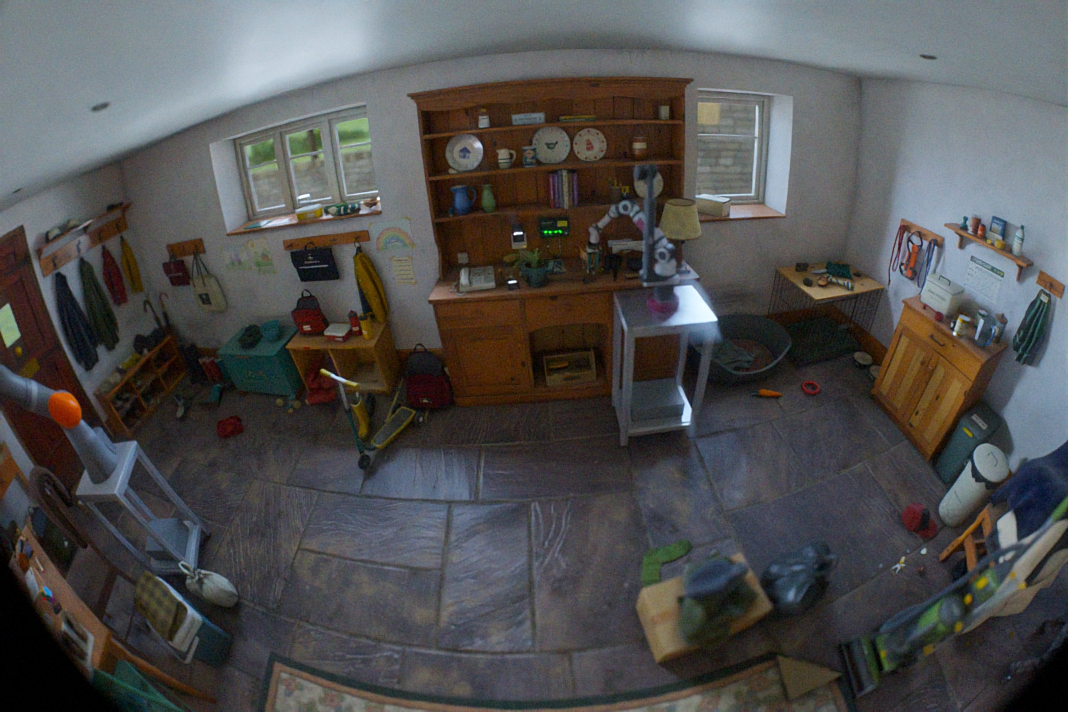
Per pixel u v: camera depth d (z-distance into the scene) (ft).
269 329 8.143
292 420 7.394
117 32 1.012
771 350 9.050
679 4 3.605
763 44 5.480
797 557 3.464
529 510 5.708
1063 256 2.473
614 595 4.148
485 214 7.524
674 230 7.054
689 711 2.236
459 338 7.567
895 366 6.113
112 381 5.037
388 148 7.491
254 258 8.060
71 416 1.804
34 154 1.360
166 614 1.496
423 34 4.411
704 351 6.124
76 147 2.476
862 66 5.722
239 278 8.225
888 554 3.460
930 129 5.613
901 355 5.957
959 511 3.134
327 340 8.021
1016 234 3.510
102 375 5.183
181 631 1.485
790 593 3.006
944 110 5.068
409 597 4.012
